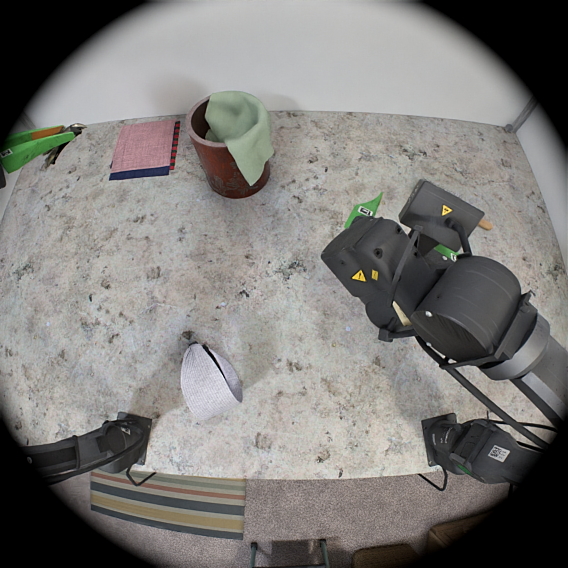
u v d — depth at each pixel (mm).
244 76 674
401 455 507
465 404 533
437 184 700
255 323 591
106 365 564
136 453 495
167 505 1224
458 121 776
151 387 550
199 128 591
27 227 674
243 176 612
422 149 737
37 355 568
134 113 767
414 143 743
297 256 638
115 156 732
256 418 532
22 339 579
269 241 650
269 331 585
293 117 773
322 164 719
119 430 430
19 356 566
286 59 630
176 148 737
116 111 753
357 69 650
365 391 546
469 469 364
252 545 1153
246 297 609
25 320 593
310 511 1223
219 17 525
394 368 559
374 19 523
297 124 764
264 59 630
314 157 726
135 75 648
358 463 504
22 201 702
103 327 589
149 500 1229
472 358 166
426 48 576
